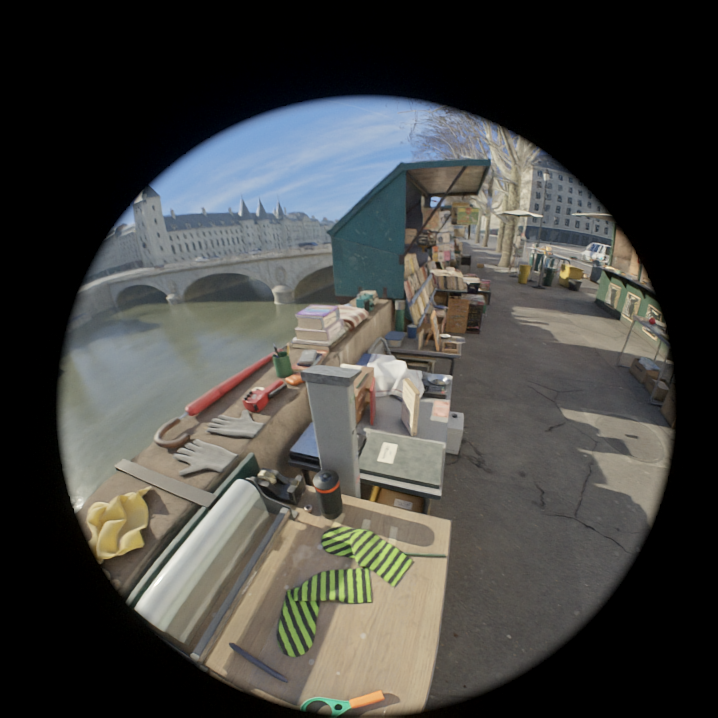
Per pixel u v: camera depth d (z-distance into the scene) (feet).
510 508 5.256
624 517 4.758
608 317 17.123
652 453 6.135
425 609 1.717
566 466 6.085
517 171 32.317
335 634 1.603
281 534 2.223
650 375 8.788
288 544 2.148
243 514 1.975
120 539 1.741
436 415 3.901
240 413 3.246
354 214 7.033
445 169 6.636
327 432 2.169
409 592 1.818
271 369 4.243
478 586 4.064
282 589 1.848
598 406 8.095
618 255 17.279
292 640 1.561
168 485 2.270
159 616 1.280
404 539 2.165
